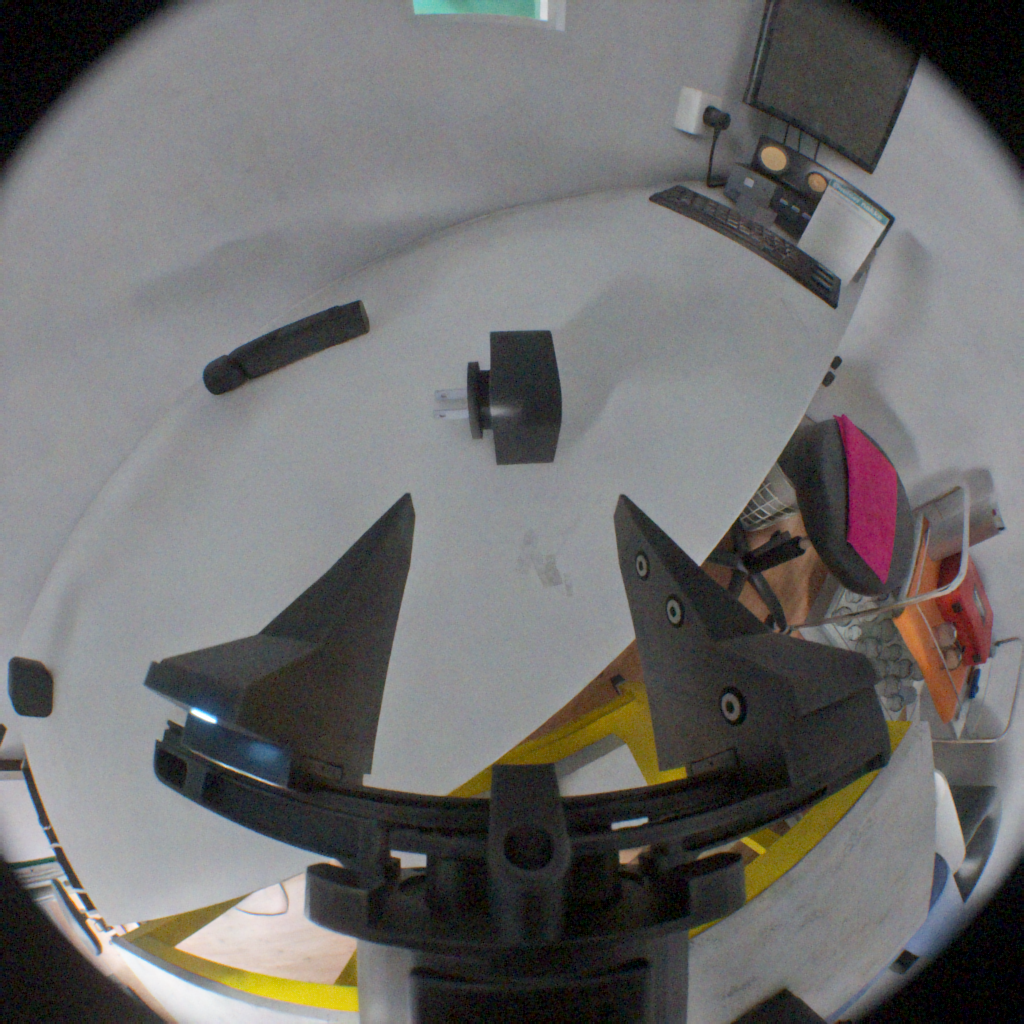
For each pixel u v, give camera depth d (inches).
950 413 16.14
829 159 11.77
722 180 18.53
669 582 3.03
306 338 8.32
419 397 8.26
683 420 8.01
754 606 38.69
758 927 2.65
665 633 3.13
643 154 13.17
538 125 9.27
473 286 9.97
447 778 5.29
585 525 7.05
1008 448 9.99
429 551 6.88
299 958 16.69
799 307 10.57
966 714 12.52
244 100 3.04
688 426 7.94
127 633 5.87
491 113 7.92
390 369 8.65
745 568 34.44
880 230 7.87
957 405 14.92
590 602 6.50
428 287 10.03
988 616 13.16
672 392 8.33
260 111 3.69
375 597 3.25
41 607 5.63
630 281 10.20
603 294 9.83
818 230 11.47
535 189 12.54
